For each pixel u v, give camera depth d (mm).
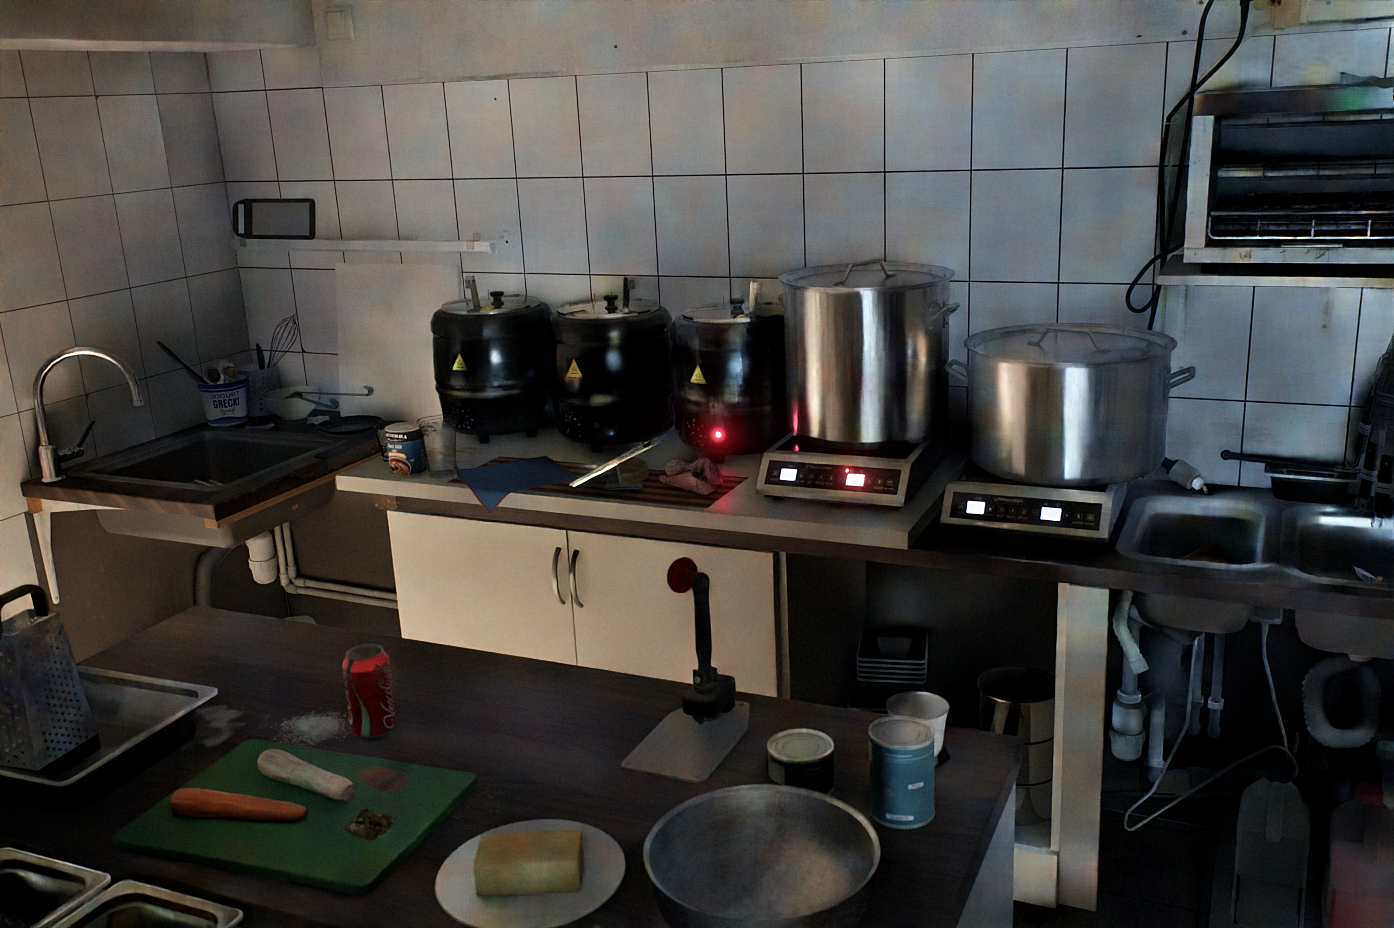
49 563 3345
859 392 2702
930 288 2681
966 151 2895
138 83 3498
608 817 1557
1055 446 2540
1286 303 2713
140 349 3568
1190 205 2459
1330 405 2734
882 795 1505
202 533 3213
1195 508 2751
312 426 3677
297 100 3610
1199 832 3084
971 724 3124
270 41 3378
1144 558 2445
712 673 1753
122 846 1541
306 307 3802
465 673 1963
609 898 1402
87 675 1884
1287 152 2600
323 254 3722
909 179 2965
